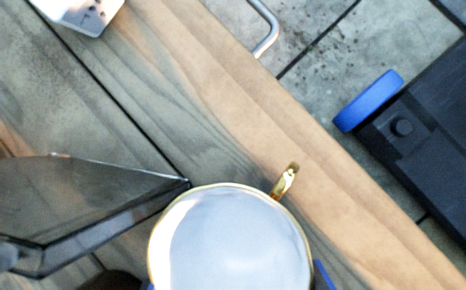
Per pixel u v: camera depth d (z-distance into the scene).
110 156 0.305
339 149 0.266
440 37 1.023
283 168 0.275
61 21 0.253
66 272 0.319
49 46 0.314
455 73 0.864
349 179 0.265
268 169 0.277
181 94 0.289
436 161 0.861
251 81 0.277
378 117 0.865
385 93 0.876
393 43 1.050
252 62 0.277
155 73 0.293
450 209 0.858
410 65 1.043
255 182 0.280
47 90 0.316
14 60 0.322
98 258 0.312
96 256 0.313
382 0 1.052
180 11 0.287
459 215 0.855
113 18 0.299
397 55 1.049
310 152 0.270
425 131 0.845
